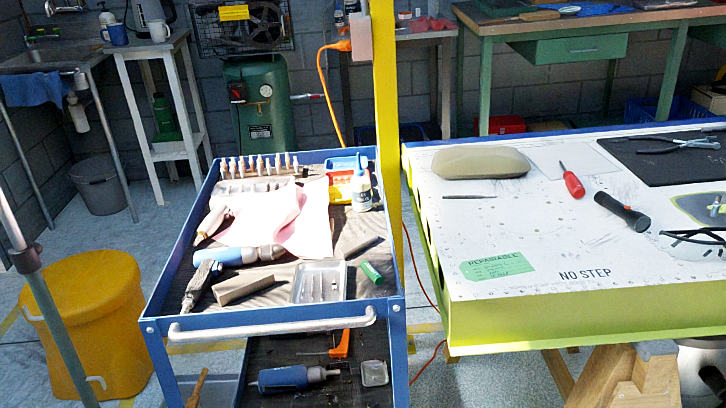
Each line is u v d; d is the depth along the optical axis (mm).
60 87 2458
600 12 2392
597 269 904
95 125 3151
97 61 2558
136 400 1809
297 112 3170
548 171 1224
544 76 3138
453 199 1144
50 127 3003
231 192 1375
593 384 1017
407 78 3104
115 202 2941
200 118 3103
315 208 1212
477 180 1213
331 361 1598
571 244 971
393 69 1427
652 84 3194
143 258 2560
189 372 1901
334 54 3017
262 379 1506
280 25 2473
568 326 921
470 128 3272
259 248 1078
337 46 1413
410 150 1386
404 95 3153
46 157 2940
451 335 918
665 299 902
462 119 3240
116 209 2963
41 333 1683
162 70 3016
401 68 3074
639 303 903
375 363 1602
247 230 1196
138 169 3297
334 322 883
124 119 3143
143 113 3129
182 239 1144
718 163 1184
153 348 934
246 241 1167
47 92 2456
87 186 2839
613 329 929
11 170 2637
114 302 1680
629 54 3101
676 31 2434
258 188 1384
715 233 972
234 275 1063
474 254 964
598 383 1002
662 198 1090
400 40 2577
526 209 1087
